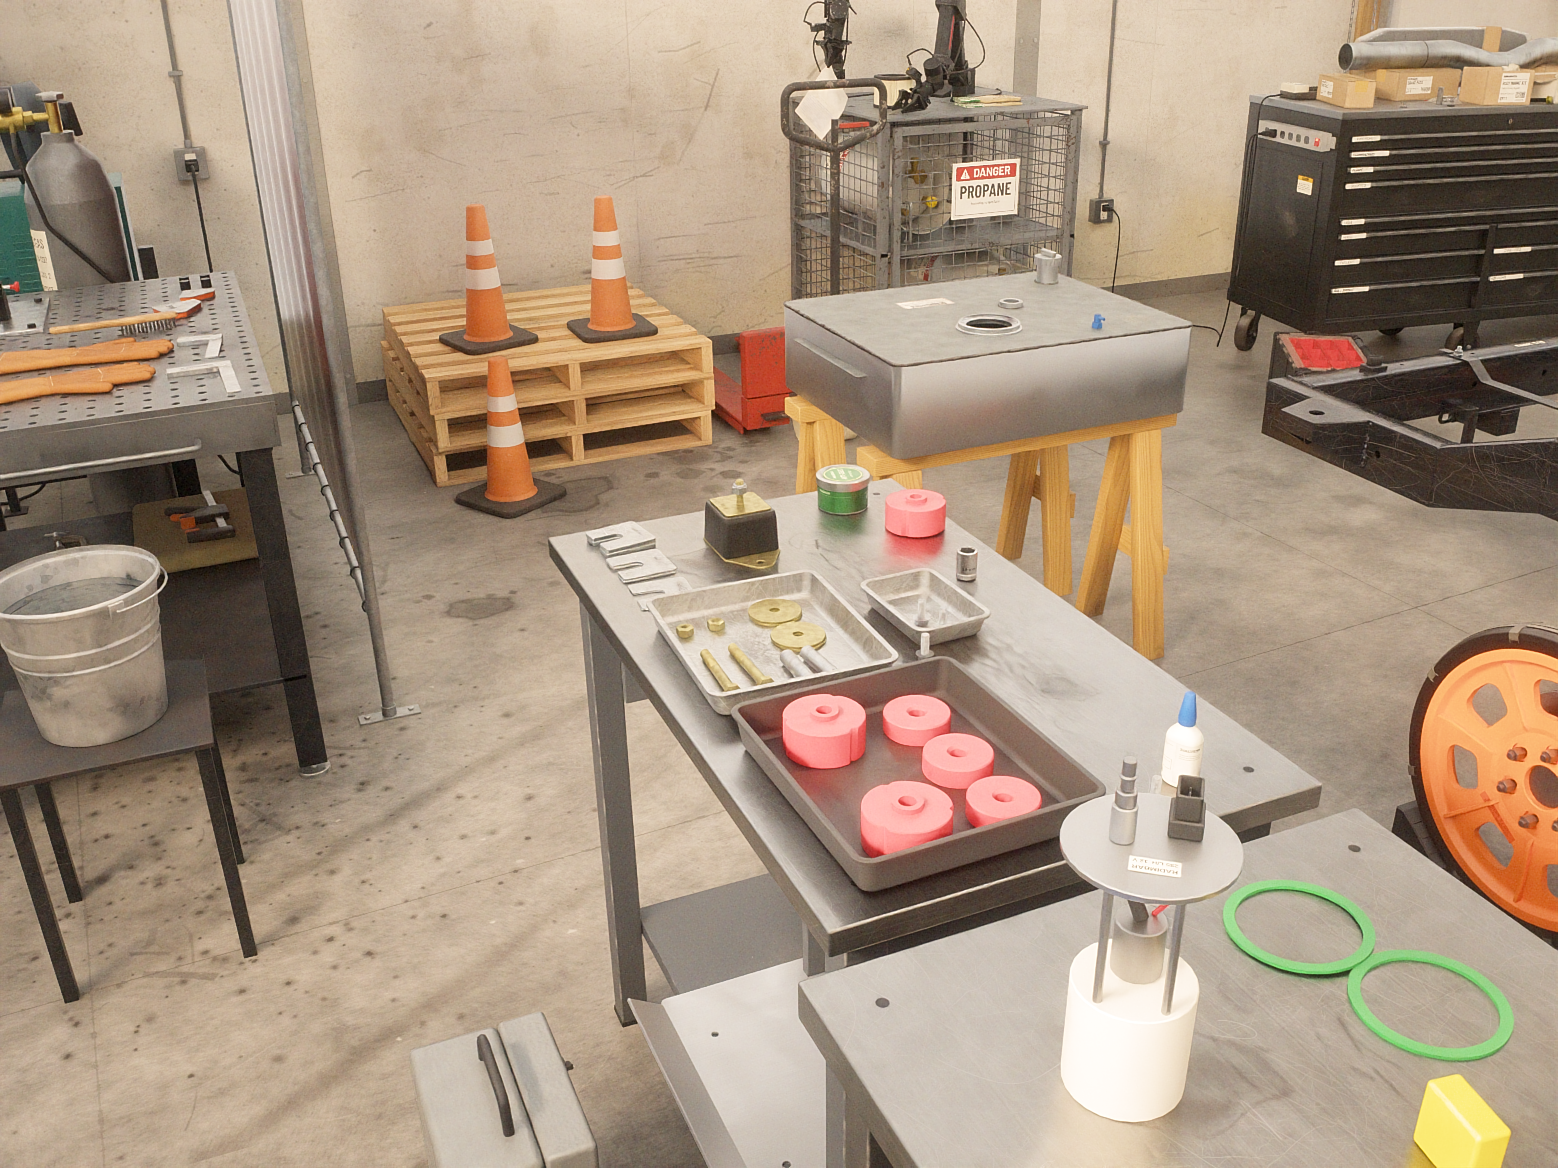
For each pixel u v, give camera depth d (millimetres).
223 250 4989
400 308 5218
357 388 5371
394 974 2437
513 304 5238
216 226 4948
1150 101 6278
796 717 1448
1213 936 1191
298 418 4426
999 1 5801
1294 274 5403
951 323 3168
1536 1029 1079
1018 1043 1081
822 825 1294
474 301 4654
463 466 4745
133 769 3048
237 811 2897
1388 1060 1054
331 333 2843
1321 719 3164
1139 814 985
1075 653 1656
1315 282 5284
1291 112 5279
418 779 3000
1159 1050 977
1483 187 5316
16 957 2481
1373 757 3016
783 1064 1954
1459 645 2471
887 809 1295
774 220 5787
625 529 1987
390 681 3206
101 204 3601
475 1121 1703
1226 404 5227
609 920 2250
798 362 3345
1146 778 1413
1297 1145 983
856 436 4956
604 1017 2335
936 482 4539
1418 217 5258
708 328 5859
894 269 5095
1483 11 6730
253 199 4962
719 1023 2029
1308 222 5274
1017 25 5867
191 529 3423
